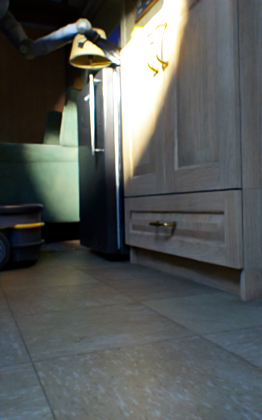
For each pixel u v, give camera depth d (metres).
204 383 0.566
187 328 0.818
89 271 1.566
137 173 1.641
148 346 0.719
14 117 3.979
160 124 1.419
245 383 0.563
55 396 0.537
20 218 1.637
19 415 0.490
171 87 1.337
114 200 1.771
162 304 1.020
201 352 0.684
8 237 1.643
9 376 0.604
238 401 0.512
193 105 1.212
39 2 3.862
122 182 1.785
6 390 0.558
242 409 0.492
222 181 1.080
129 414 0.486
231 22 1.028
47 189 2.585
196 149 1.201
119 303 1.041
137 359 0.659
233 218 1.038
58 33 1.959
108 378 0.589
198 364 0.633
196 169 1.202
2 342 0.758
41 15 4.046
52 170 2.598
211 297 1.085
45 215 2.581
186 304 1.015
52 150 2.592
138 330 0.812
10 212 1.587
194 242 1.222
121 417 0.480
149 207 1.522
